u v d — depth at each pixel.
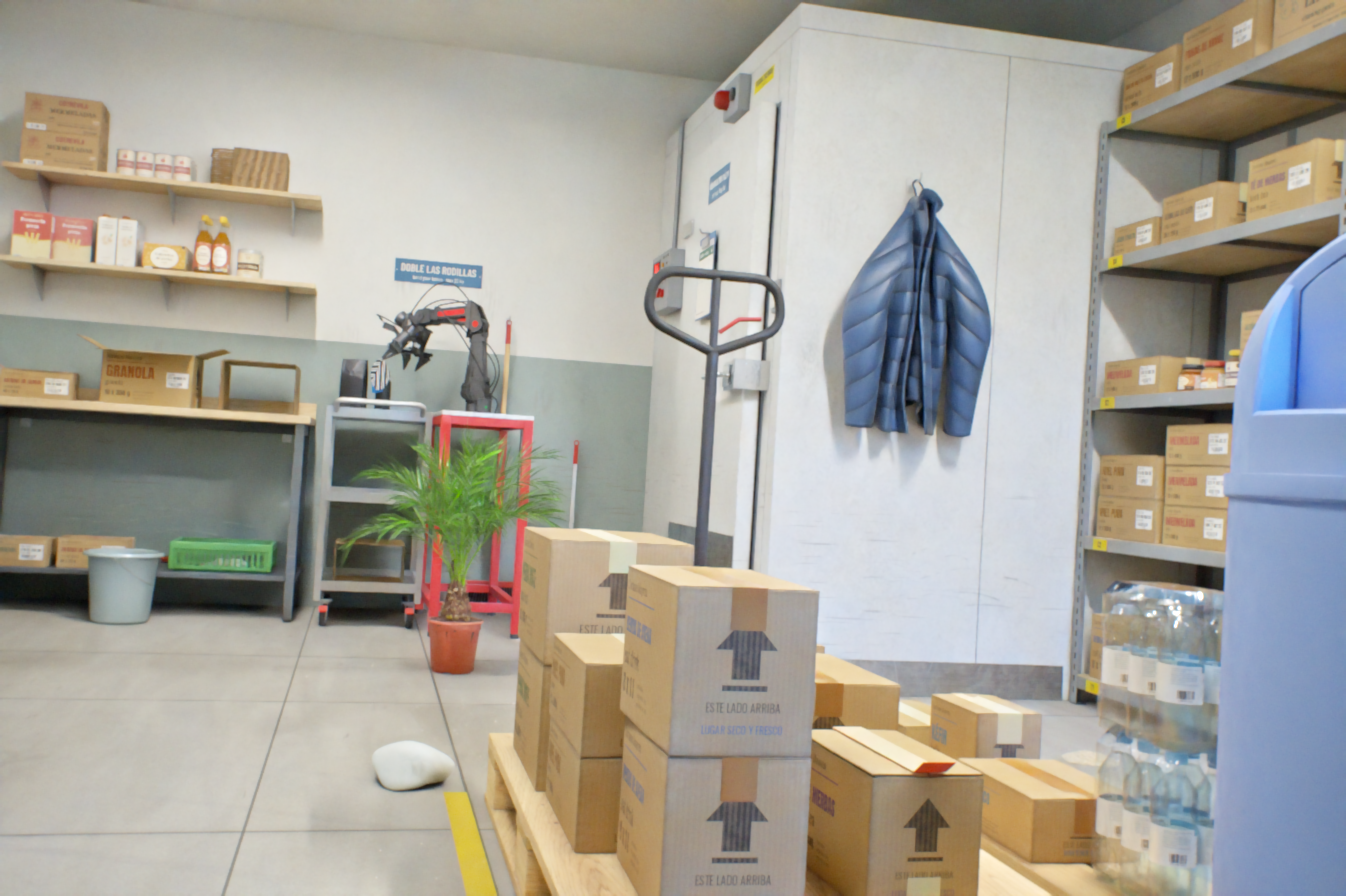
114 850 2.291
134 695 3.655
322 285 5.911
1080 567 4.485
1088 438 4.488
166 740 3.135
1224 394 3.804
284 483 5.867
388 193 5.981
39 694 3.600
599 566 2.299
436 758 2.804
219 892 2.106
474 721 3.556
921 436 4.421
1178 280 4.604
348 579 5.562
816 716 2.137
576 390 6.170
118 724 3.280
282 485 5.865
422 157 6.017
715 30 5.609
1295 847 1.338
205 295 5.798
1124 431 4.594
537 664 2.348
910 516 4.410
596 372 6.193
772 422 4.344
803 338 4.328
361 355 5.947
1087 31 5.370
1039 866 2.020
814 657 1.685
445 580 6.025
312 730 3.330
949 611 4.439
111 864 2.217
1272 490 1.384
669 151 6.182
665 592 1.704
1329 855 1.307
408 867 2.281
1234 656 1.452
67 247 5.497
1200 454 3.952
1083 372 4.560
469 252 6.062
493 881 2.232
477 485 4.288
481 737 3.360
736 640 1.659
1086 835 2.053
